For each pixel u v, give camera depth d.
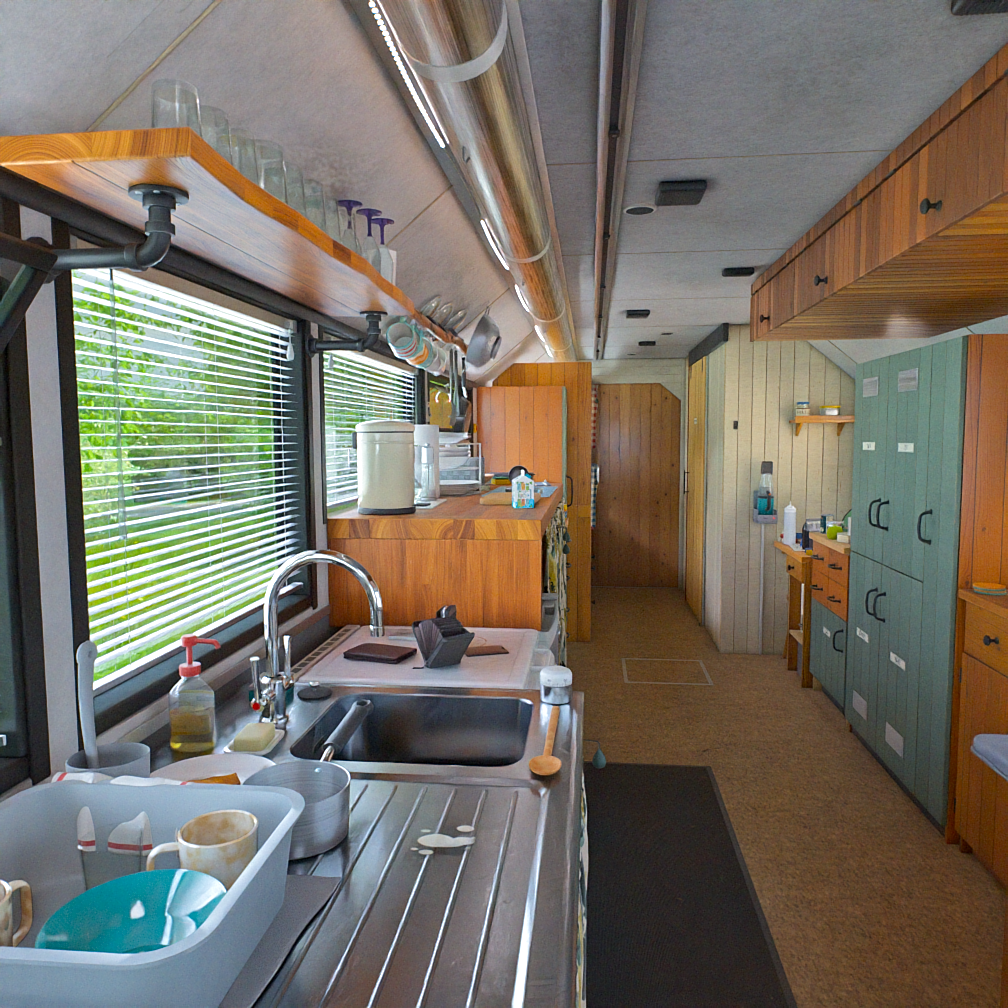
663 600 6.739
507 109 1.467
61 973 0.627
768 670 4.727
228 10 1.004
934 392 2.784
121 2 0.886
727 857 2.629
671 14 1.291
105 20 0.891
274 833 0.808
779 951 2.158
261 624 1.747
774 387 4.931
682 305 4.196
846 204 2.248
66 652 1.092
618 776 3.257
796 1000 1.971
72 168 0.915
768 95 1.601
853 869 2.563
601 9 1.253
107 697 1.250
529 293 3.233
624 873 2.536
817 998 1.978
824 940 2.204
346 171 1.560
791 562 4.564
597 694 4.305
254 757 1.232
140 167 0.912
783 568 5.018
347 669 1.747
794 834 2.788
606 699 4.222
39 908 0.861
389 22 1.164
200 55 1.035
